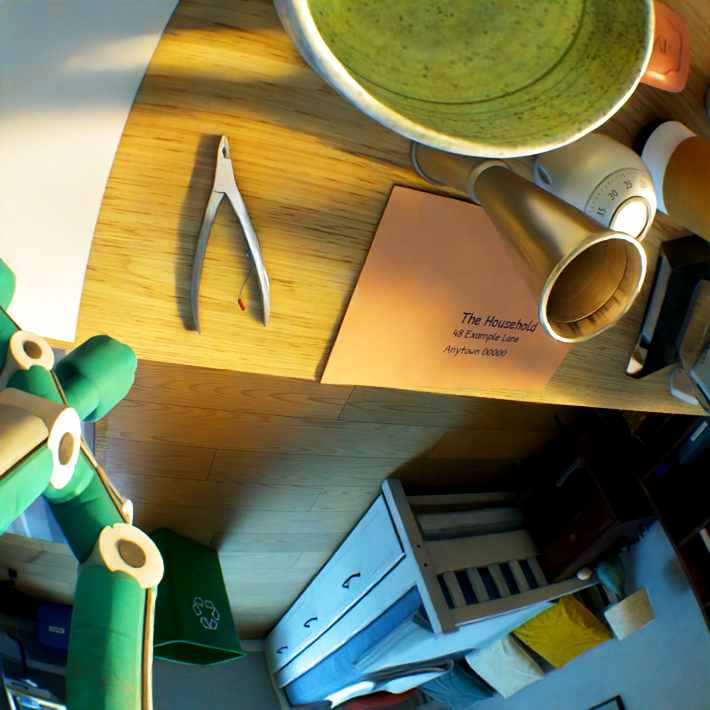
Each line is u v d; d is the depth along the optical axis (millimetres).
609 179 194
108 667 58
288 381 1468
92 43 150
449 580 1700
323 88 201
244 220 232
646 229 210
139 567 80
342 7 155
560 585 1840
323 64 118
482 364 354
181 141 200
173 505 1744
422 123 149
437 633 1521
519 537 1981
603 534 1608
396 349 321
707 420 1475
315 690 2386
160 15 153
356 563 2057
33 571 1898
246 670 2886
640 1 115
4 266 97
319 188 236
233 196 222
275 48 182
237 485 1750
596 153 196
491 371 362
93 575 73
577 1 147
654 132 236
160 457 1548
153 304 254
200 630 1601
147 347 271
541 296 149
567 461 1918
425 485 2083
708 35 195
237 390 1439
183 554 1827
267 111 202
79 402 134
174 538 1843
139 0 144
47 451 65
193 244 238
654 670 1569
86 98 168
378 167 236
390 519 1877
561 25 159
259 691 2788
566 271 184
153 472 1590
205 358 288
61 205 198
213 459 1619
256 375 1420
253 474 1727
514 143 151
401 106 157
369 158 232
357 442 1751
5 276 96
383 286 285
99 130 181
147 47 162
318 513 2017
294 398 1522
